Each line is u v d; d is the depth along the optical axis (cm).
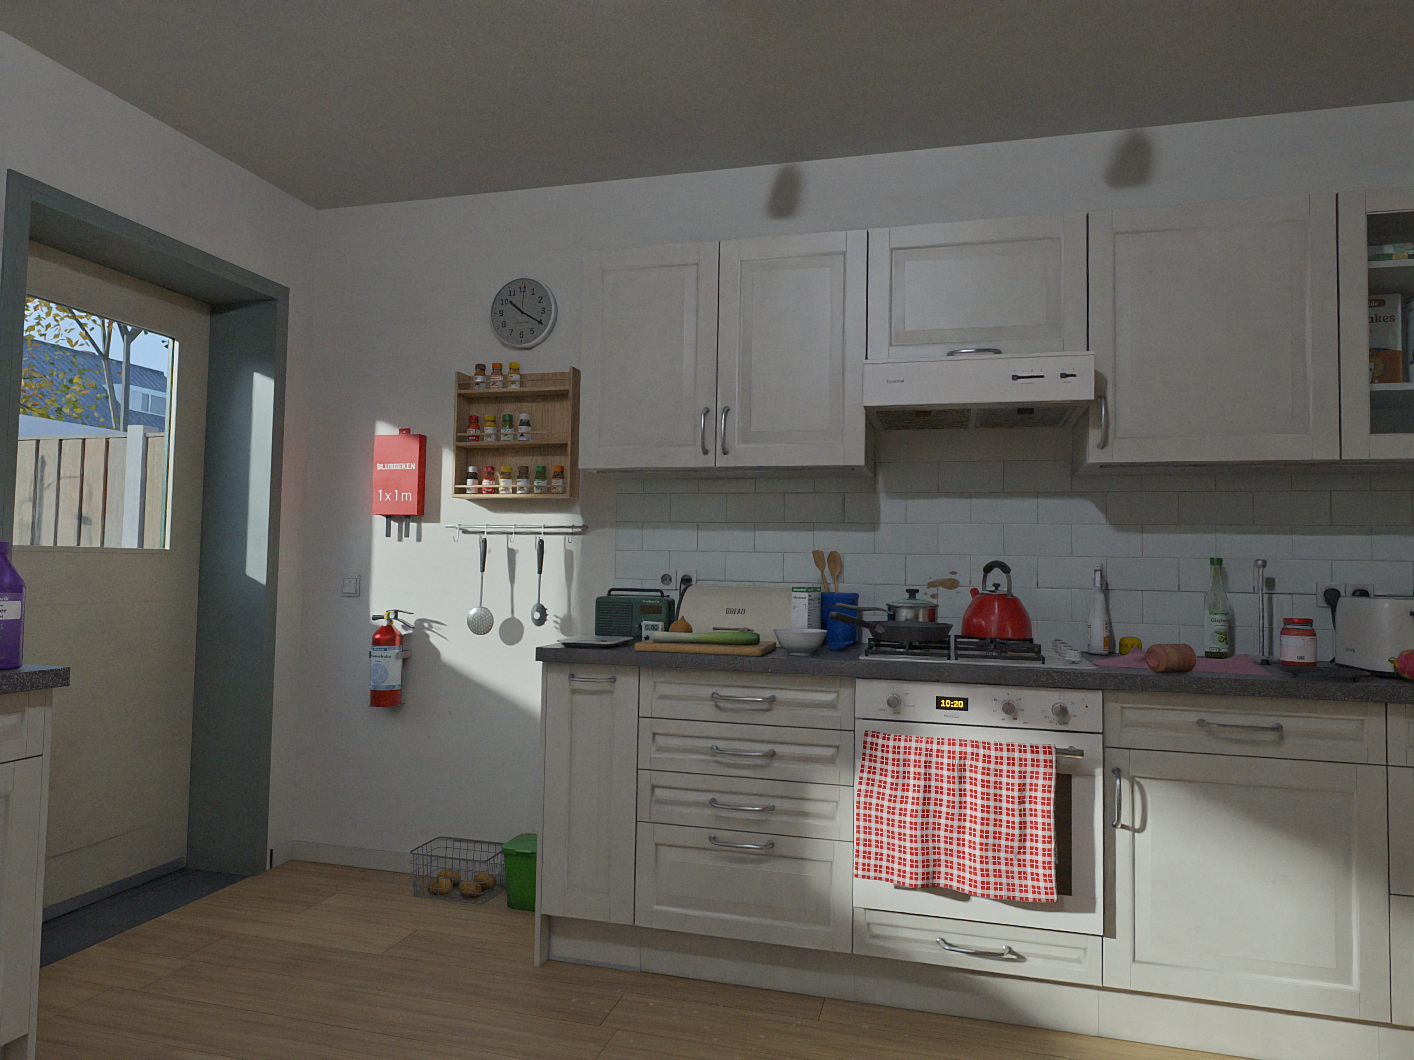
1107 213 250.1
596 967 259.6
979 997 233.3
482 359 338.0
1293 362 236.5
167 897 306.9
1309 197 237.3
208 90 269.6
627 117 281.3
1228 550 269.6
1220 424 240.4
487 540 333.7
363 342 351.9
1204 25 228.8
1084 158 285.7
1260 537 267.5
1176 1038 221.1
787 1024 229.2
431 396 342.9
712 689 249.8
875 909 235.2
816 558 286.8
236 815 331.6
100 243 280.9
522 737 326.1
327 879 326.9
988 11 224.7
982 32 233.5
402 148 305.2
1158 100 265.4
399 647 333.2
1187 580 272.0
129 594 312.1
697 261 280.8
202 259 304.2
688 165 314.2
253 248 328.0
